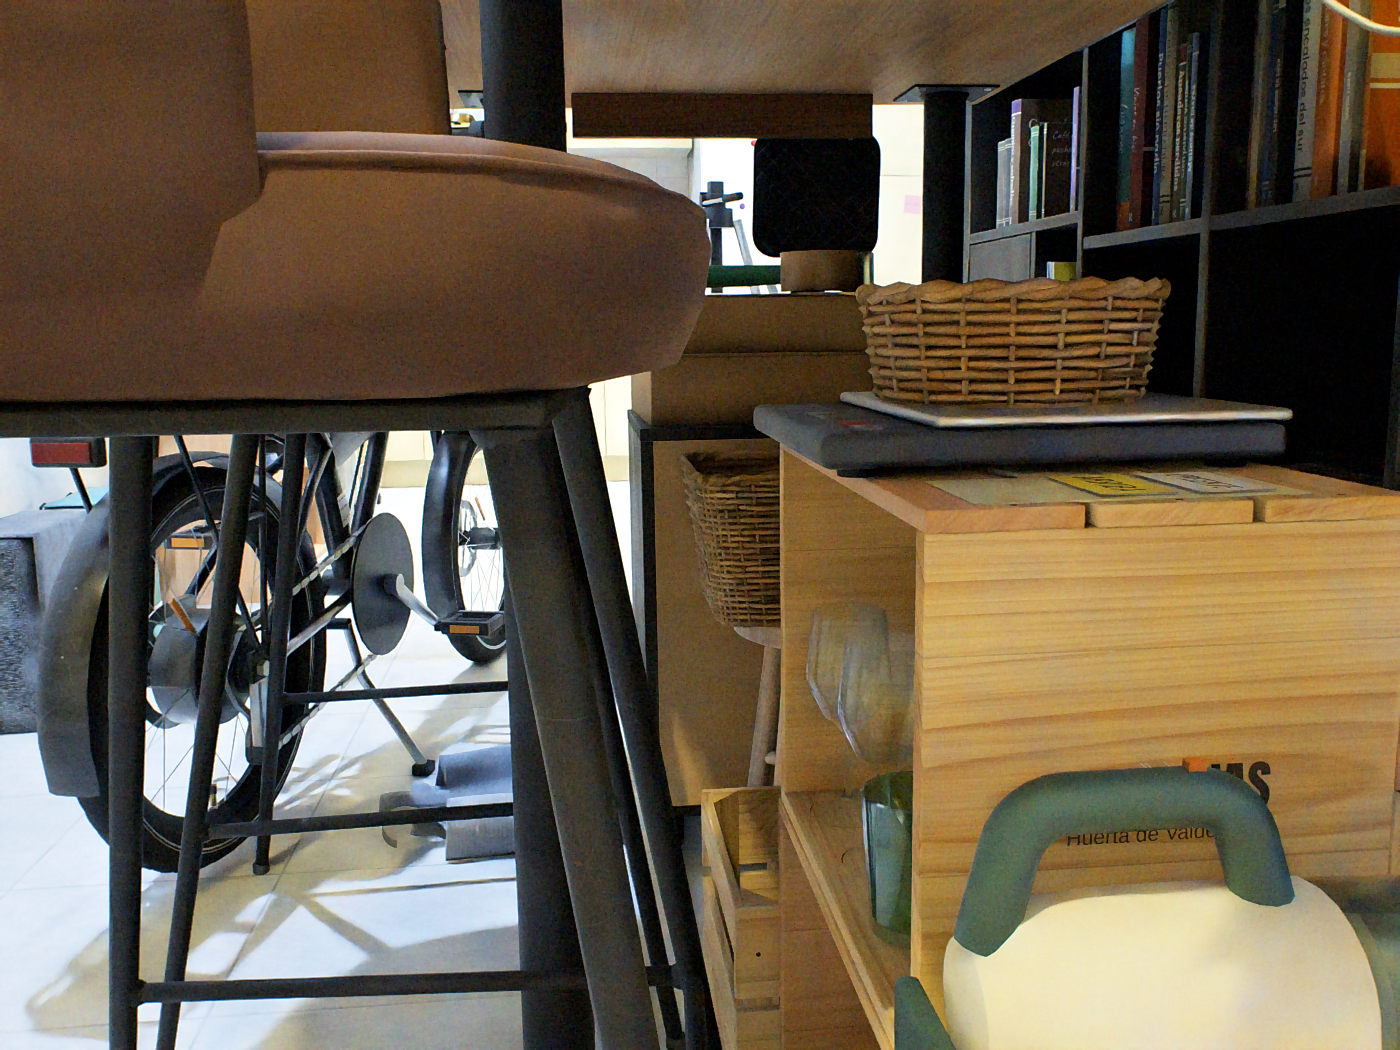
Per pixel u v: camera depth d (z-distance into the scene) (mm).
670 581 1550
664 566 1546
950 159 1737
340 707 2248
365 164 383
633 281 438
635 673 772
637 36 1381
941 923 600
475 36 1370
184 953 1102
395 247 386
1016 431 680
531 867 976
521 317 407
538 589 443
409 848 1637
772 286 2659
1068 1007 464
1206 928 485
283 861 1603
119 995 832
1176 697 595
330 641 2721
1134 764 598
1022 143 2135
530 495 443
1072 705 590
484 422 440
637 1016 447
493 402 439
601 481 733
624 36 1380
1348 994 472
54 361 404
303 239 386
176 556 3072
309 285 390
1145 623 587
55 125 366
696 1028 779
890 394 775
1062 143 2023
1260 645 595
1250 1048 466
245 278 390
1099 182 1771
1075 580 580
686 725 1582
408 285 391
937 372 742
